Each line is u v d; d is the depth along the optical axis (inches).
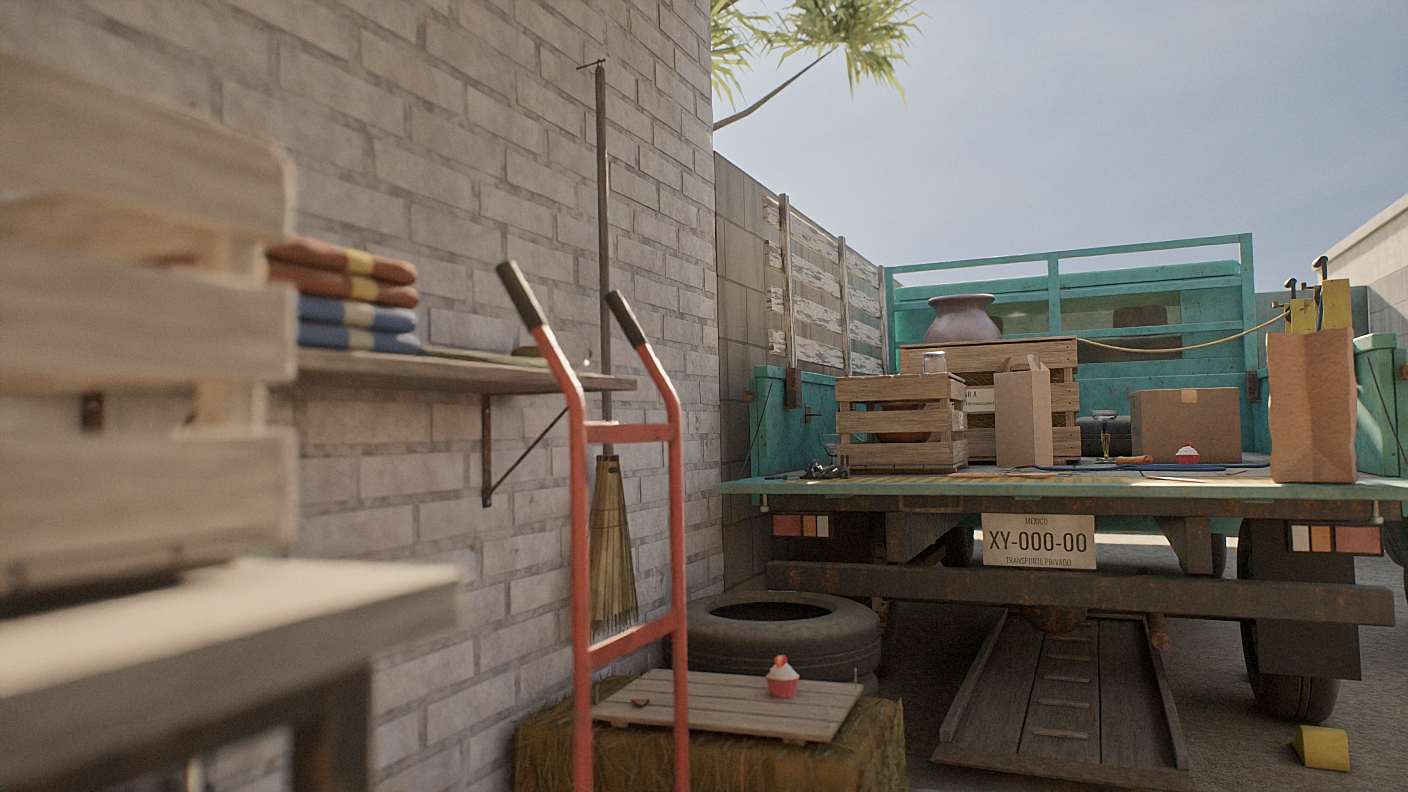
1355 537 92.69
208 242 25.29
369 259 48.61
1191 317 173.86
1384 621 89.88
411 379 53.58
